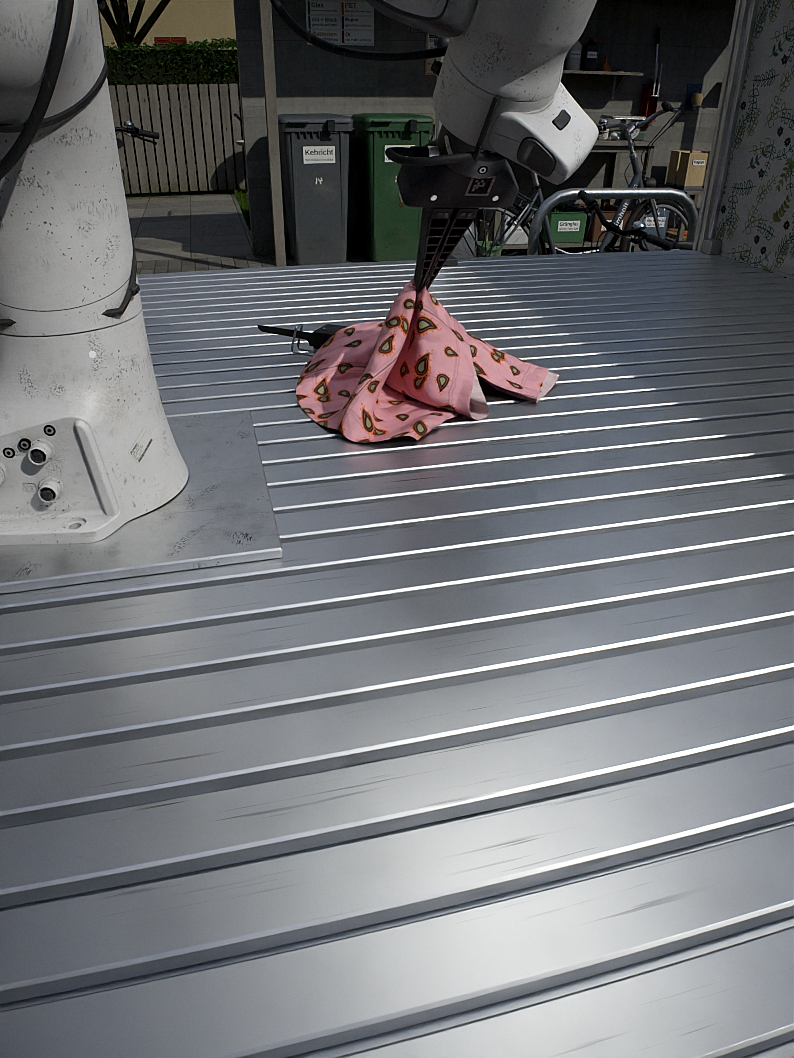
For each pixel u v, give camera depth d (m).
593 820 0.347
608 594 0.502
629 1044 0.263
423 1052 0.261
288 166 5.154
